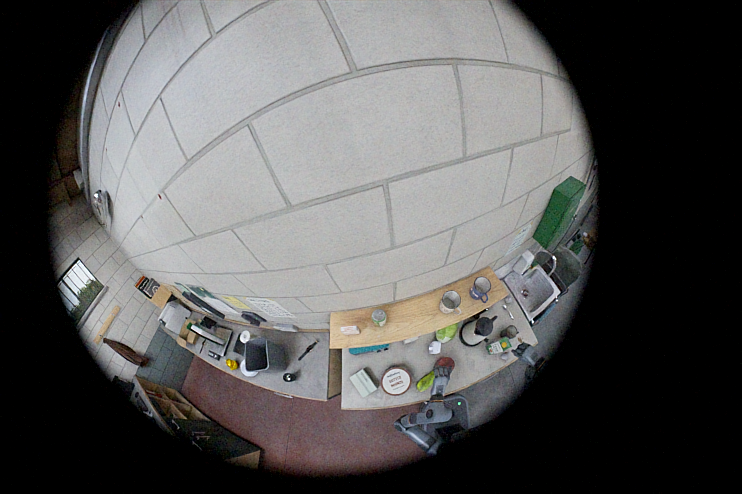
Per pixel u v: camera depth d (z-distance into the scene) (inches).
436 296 21.19
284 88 8.80
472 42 4.53
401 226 14.39
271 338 37.91
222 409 23.77
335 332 23.21
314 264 18.49
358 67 7.74
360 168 11.65
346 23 5.95
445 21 4.26
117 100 6.54
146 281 40.75
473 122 8.33
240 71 7.93
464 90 7.15
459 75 6.63
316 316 29.60
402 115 9.22
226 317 45.29
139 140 10.20
